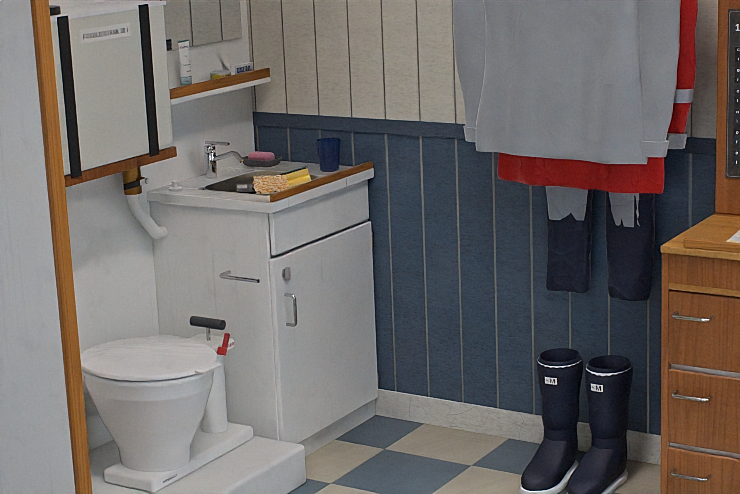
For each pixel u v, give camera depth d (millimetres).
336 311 4706
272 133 4973
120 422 4106
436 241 4735
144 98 4240
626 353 4477
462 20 4152
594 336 4519
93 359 4164
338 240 4678
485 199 4610
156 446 4128
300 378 4571
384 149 4760
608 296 4468
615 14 3894
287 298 4473
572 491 4214
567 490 4248
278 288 4429
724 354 3755
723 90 3997
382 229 4830
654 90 3910
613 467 4294
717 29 4115
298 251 4499
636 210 4244
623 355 4483
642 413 4493
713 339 3762
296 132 4923
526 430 4708
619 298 4333
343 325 4748
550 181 4217
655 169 4071
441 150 4653
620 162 3983
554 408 4357
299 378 4566
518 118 4102
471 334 4744
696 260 3735
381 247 4848
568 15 3963
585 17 3952
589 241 4374
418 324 4840
